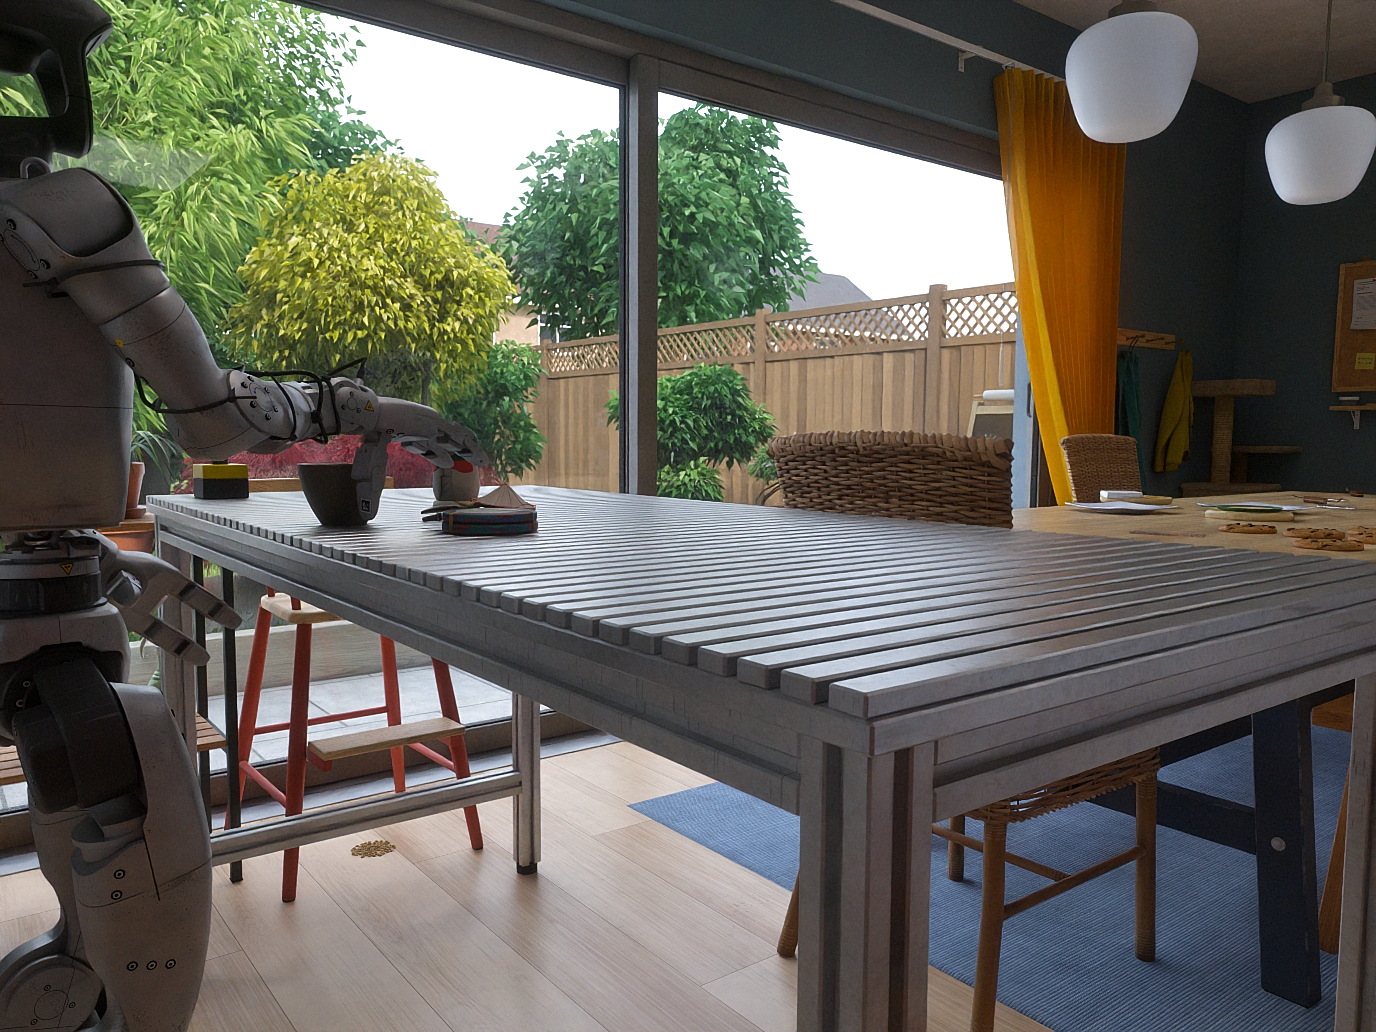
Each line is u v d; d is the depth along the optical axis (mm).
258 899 2024
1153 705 604
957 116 3790
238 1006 1650
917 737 441
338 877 2125
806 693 453
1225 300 5154
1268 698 676
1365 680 872
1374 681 867
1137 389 4611
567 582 737
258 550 1199
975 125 3858
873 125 3627
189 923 887
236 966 1772
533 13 2781
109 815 868
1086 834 2372
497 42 2801
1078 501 3360
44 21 855
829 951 472
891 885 469
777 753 501
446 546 971
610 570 804
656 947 1843
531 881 2109
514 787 2106
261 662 2294
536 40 2872
